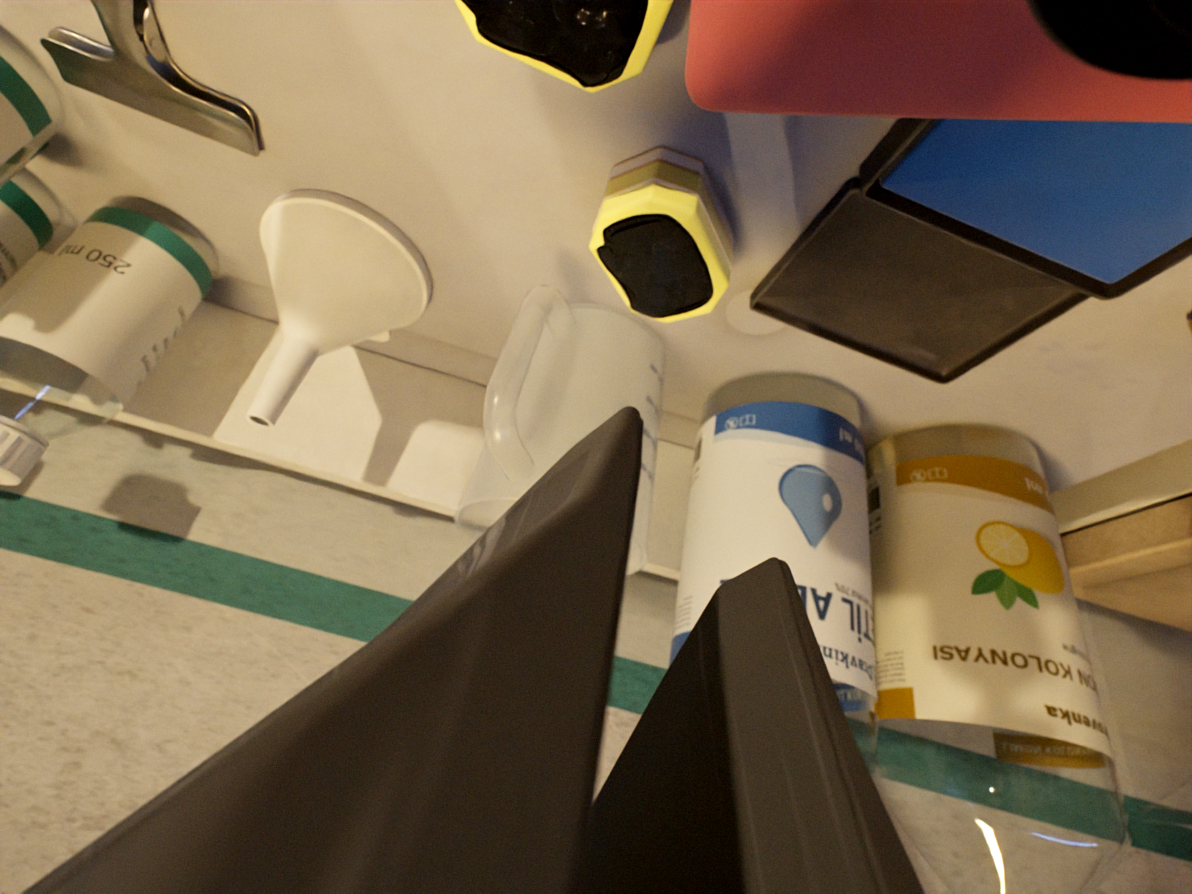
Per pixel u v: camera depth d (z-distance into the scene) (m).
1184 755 0.414
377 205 0.277
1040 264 0.219
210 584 0.331
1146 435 0.301
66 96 0.263
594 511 0.056
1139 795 0.393
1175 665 0.448
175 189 0.297
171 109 0.249
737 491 0.283
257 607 0.331
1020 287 0.239
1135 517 0.369
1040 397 0.293
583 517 0.053
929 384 0.301
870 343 0.282
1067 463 0.332
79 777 0.281
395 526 0.369
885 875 0.056
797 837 0.062
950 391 0.303
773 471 0.280
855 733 0.371
